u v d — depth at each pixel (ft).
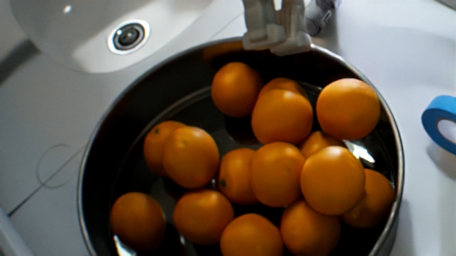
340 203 1.381
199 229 1.438
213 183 1.676
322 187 1.371
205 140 1.501
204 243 1.470
